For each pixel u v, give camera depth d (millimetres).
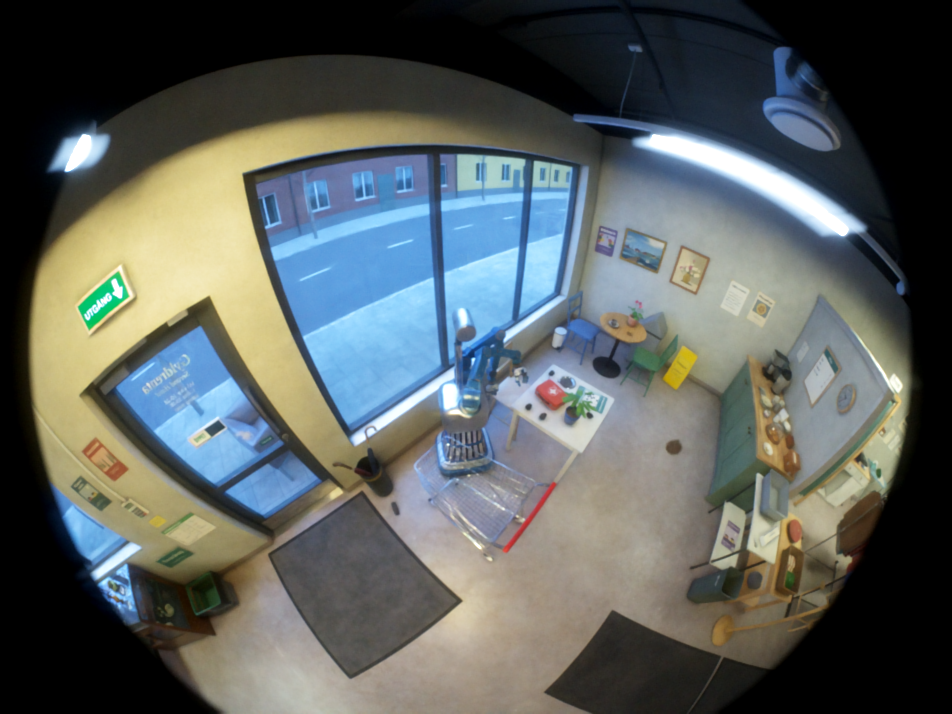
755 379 1926
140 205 331
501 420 2621
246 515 1361
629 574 1430
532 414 1993
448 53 873
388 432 2156
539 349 3764
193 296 695
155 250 472
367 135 943
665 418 2709
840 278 823
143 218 368
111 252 284
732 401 2336
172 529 706
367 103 834
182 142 353
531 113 1553
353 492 2105
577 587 1434
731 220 1884
